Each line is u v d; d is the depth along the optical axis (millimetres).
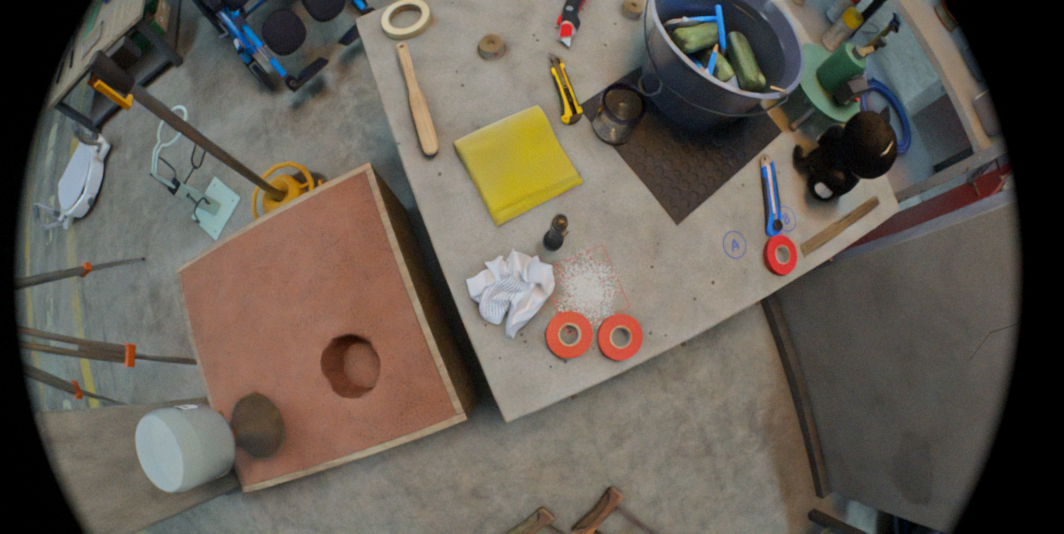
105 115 1565
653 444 1473
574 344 787
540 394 794
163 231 1560
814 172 820
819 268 1182
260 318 1073
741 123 873
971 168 657
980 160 612
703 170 855
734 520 1426
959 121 1134
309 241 1103
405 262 1115
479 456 1463
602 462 1463
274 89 1618
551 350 805
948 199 940
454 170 850
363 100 1641
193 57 1692
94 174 1475
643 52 896
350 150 1610
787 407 1490
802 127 881
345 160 1604
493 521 1429
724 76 808
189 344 1495
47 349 707
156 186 1590
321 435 1034
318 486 1432
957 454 653
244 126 1628
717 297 822
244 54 1421
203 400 1134
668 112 854
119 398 1444
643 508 1438
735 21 777
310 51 1679
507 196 836
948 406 698
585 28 902
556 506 1439
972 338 597
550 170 845
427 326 1080
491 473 1455
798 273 831
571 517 1433
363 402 1048
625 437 1476
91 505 494
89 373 1452
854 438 1172
